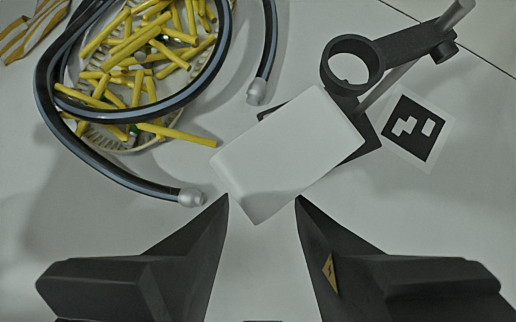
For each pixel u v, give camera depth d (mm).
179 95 228
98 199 265
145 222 258
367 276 54
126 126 271
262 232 249
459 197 243
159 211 259
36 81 229
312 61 280
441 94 264
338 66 277
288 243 246
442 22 115
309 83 275
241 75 281
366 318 54
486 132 254
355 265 59
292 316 233
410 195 247
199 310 83
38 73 235
